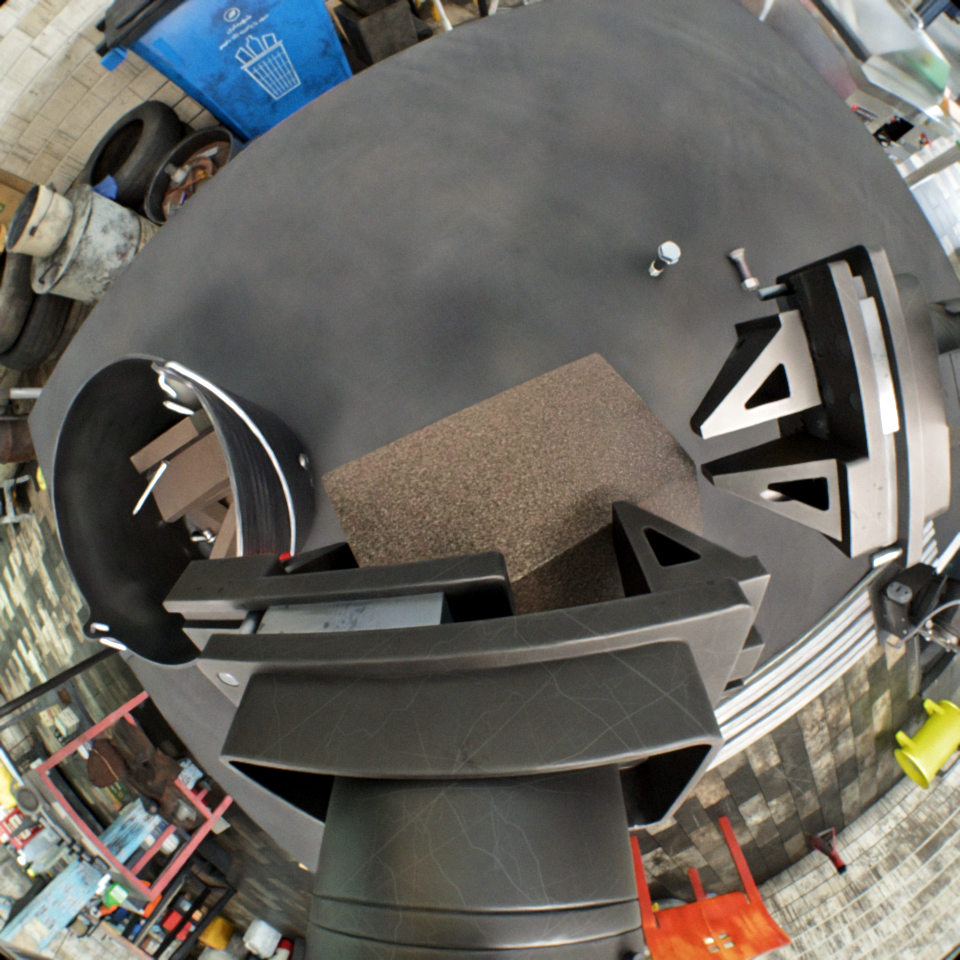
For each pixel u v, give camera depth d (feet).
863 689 4.299
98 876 2.287
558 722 0.172
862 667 4.274
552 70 1.481
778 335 0.352
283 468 1.422
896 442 0.289
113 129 2.799
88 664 1.640
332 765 0.168
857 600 1.522
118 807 4.440
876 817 4.128
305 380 1.739
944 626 0.974
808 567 1.628
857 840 4.031
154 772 3.821
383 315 1.684
